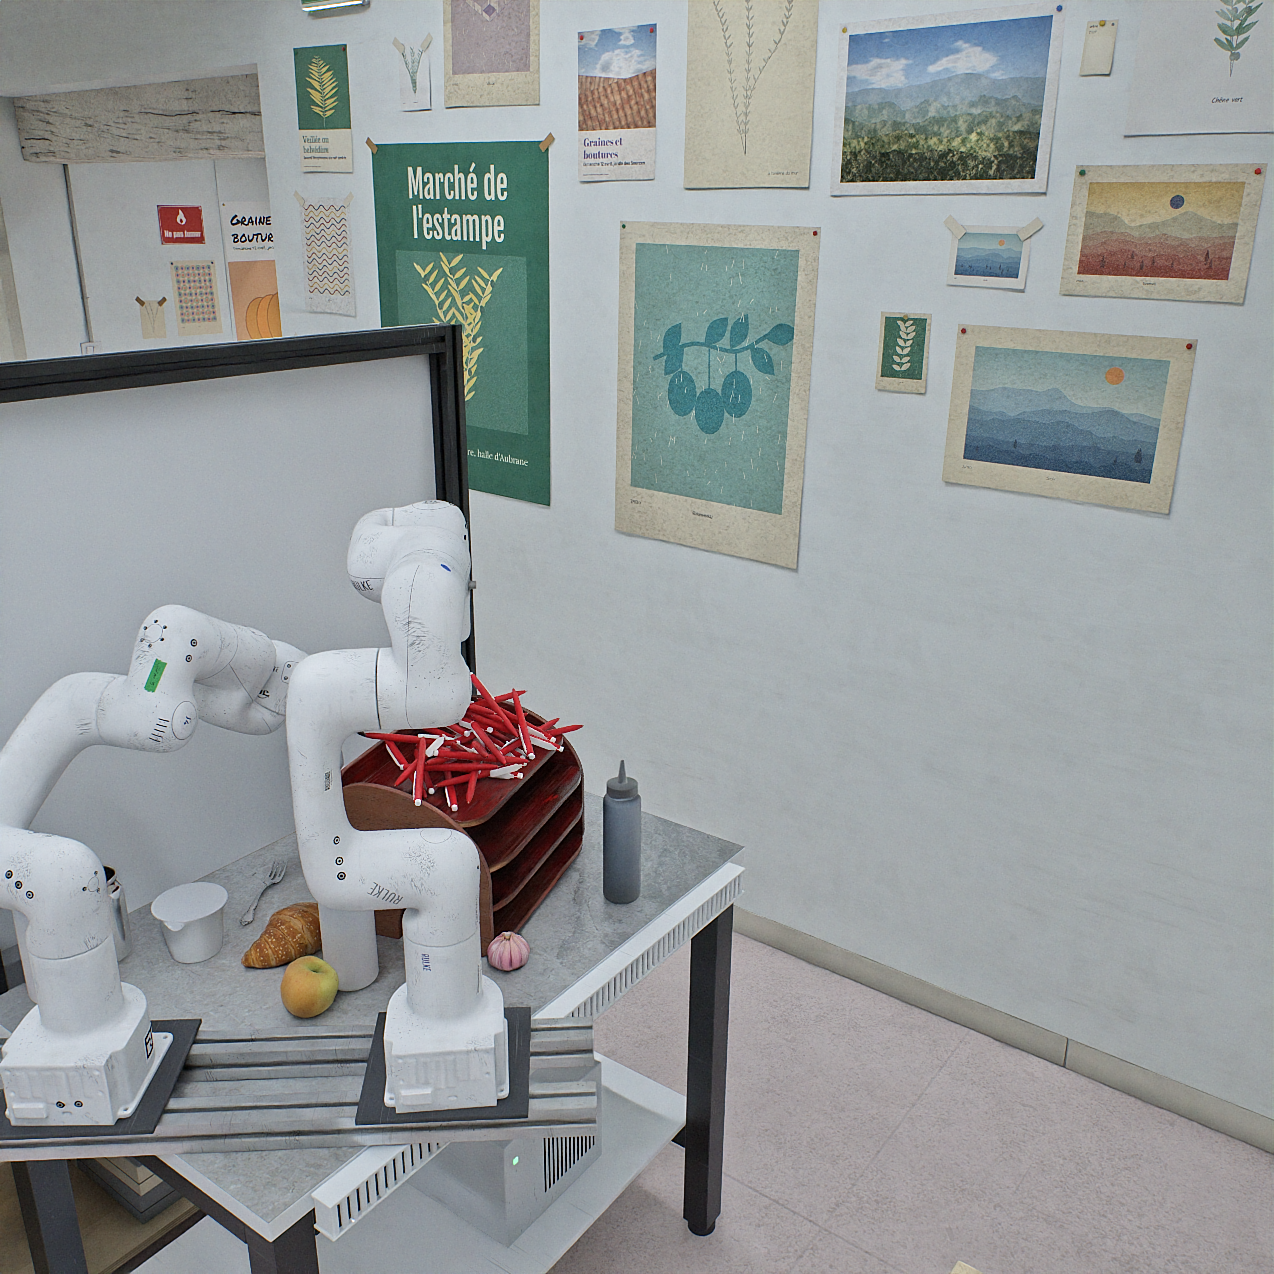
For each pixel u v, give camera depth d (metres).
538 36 2.579
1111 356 2.045
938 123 2.115
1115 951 2.342
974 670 2.362
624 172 2.540
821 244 2.314
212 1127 1.213
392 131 2.915
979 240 2.127
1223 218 1.887
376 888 1.168
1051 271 2.068
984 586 2.301
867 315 2.296
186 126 3.620
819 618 2.548
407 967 1.230
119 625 1.541
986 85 2.049
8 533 1.397
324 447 1.755
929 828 2.524
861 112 2.194
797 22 2.221
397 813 1.519
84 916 1.173
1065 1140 2.282
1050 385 2.120
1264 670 2.034
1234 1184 2.182
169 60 3.355
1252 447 1.952
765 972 2.782
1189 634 2.093
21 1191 1.566
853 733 2.575
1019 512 2.219
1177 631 2.104
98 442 1.465
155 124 3.711
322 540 1.788
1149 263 1.969
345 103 2.984
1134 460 2.067
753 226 2.391
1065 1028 2.456
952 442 2.258
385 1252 1.737
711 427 2.582
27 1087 1.180
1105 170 1.972
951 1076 2.450
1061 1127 2.315
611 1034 2.566
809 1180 2.182
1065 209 2.027
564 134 2.609
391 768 1.644
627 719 2.971
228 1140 1.221
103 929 1.201
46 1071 1.174
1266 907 2.140
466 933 1.209
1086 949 2.378
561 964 1.540
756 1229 2.075
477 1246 1.749
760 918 2.873
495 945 1.515
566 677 3.061
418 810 1.506
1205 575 2.050
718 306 2.490
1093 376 2.072
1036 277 2.086
